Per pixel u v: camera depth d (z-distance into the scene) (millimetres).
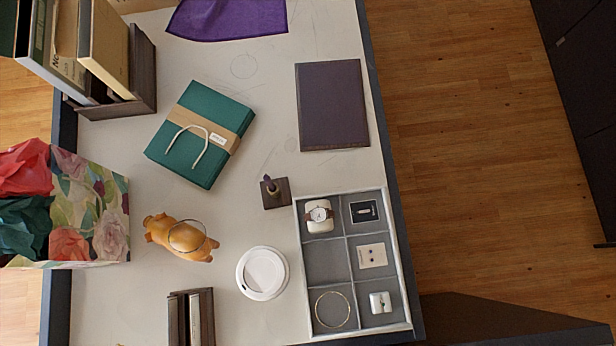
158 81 819
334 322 682
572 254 1576
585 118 1536
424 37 1852
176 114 759
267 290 583
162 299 704
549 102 1752
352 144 764
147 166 771
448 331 812
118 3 828
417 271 1571
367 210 724
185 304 662
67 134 759
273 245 725
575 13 1519
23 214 481
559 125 1722
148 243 731
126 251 710
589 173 1551
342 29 843
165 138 747
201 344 642
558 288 1543
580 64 1526
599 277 1551
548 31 1692
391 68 1813
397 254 693
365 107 785
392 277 687
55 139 731
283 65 823
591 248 1581
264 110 797
